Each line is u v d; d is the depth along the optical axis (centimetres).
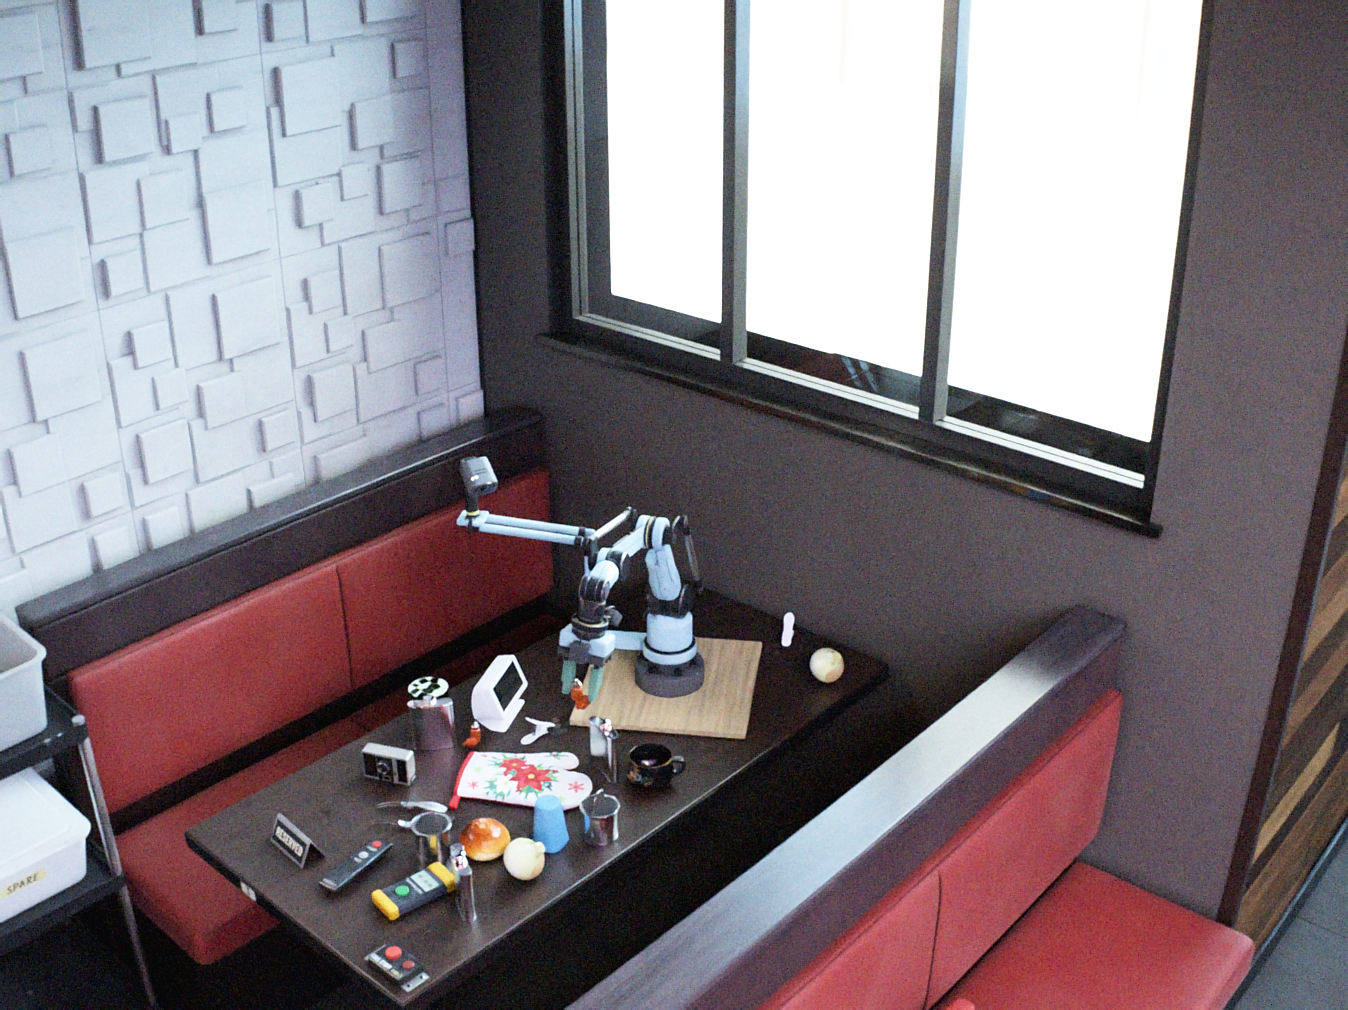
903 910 238.4
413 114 360.0
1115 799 306.5
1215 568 272.1
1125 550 284.8
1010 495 299.7
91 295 308.5
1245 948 287.7
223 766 346.3
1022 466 300.5
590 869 272.5
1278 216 240.3
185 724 326.5
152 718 318.9
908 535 322.0
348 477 355.9
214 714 332.3
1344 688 318.2
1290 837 320.4
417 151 365.1
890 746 347.4
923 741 252.9
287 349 353.1
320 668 354.0
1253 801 281.9
